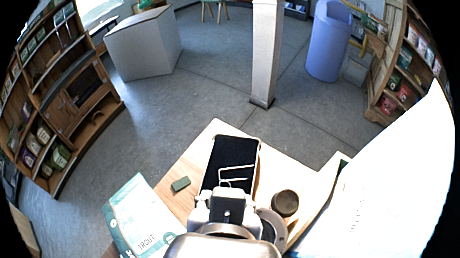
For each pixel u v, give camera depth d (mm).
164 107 1644
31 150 730
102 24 2107
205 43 2355
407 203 66
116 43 1484
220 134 518
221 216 104
